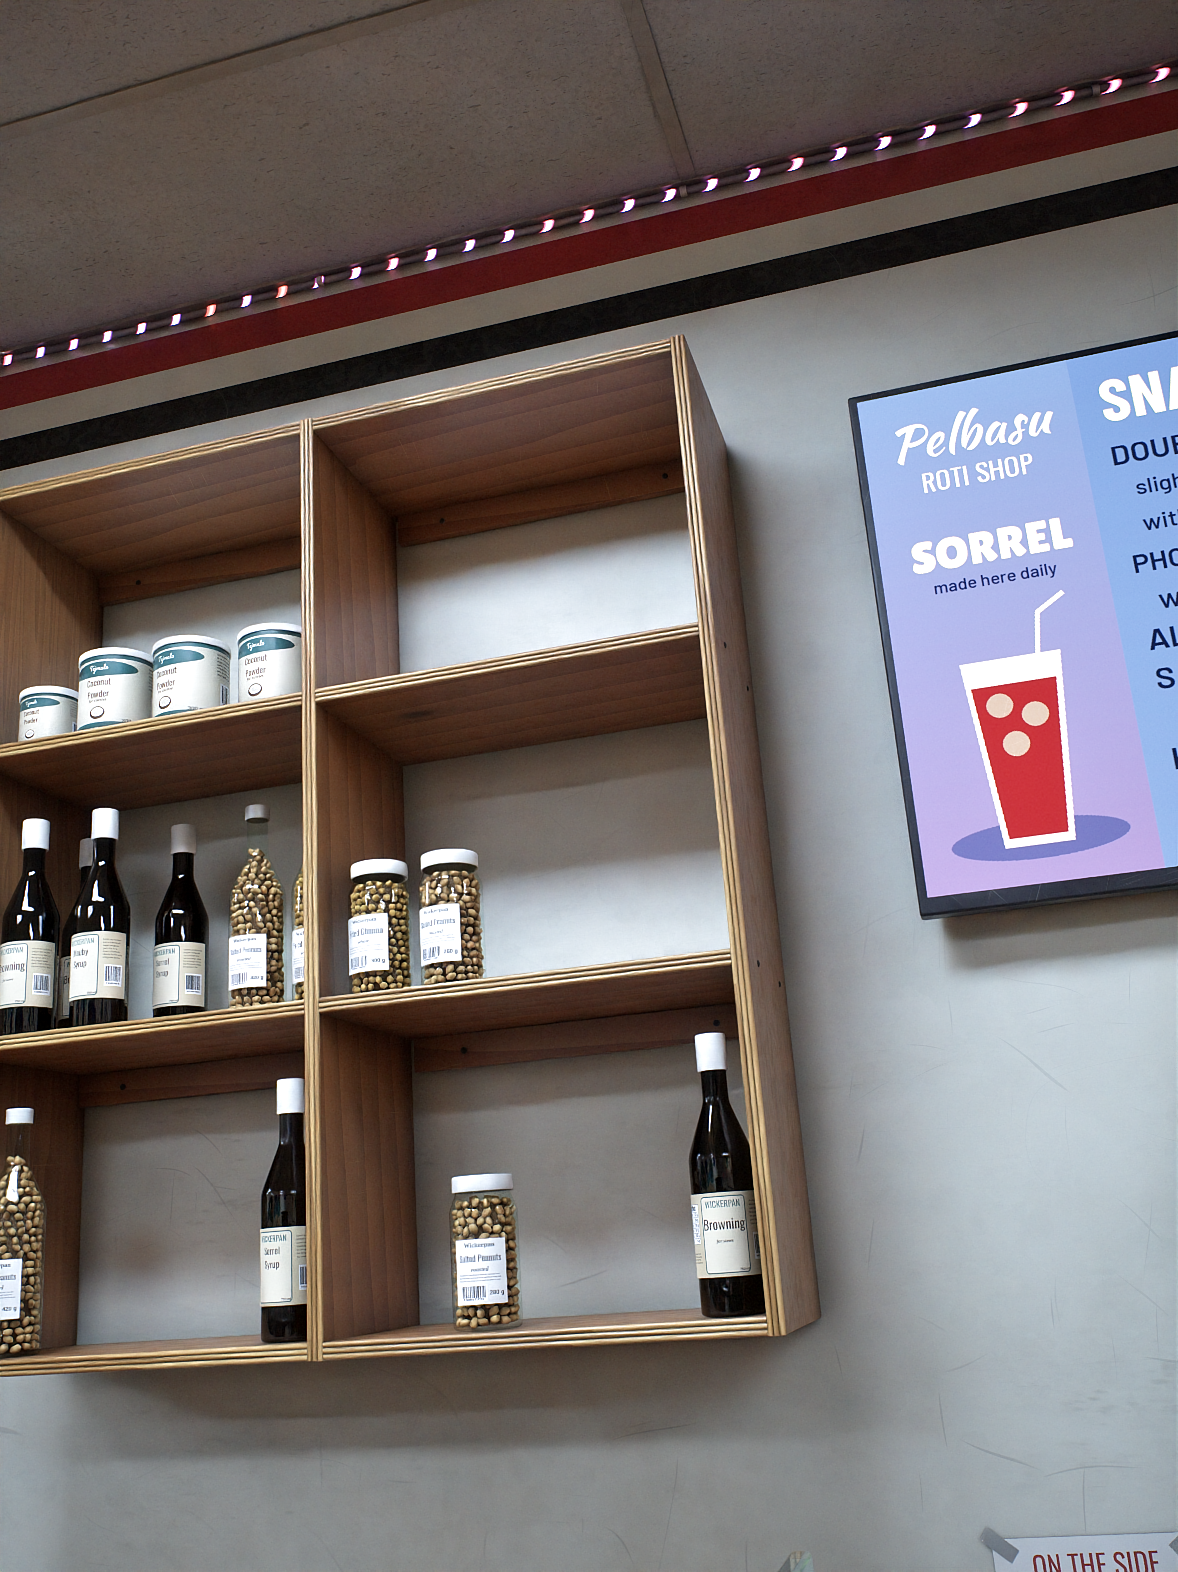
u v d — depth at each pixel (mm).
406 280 2329
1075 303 2003
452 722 1925
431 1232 1884
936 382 1944
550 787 2014
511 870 1995
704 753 1966
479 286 2286
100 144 2065
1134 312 1975
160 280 2358
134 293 2385
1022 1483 1621
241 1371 1901
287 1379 1881
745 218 2187
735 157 2178
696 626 1712
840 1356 1709
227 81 1972
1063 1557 1588
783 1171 1604
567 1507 1744
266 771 2062
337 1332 1630
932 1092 1764
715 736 1666
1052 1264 1675
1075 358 1899
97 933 1855
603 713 1932
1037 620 1815
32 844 1938
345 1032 1767
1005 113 2098
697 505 1755
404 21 1891
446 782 2059
